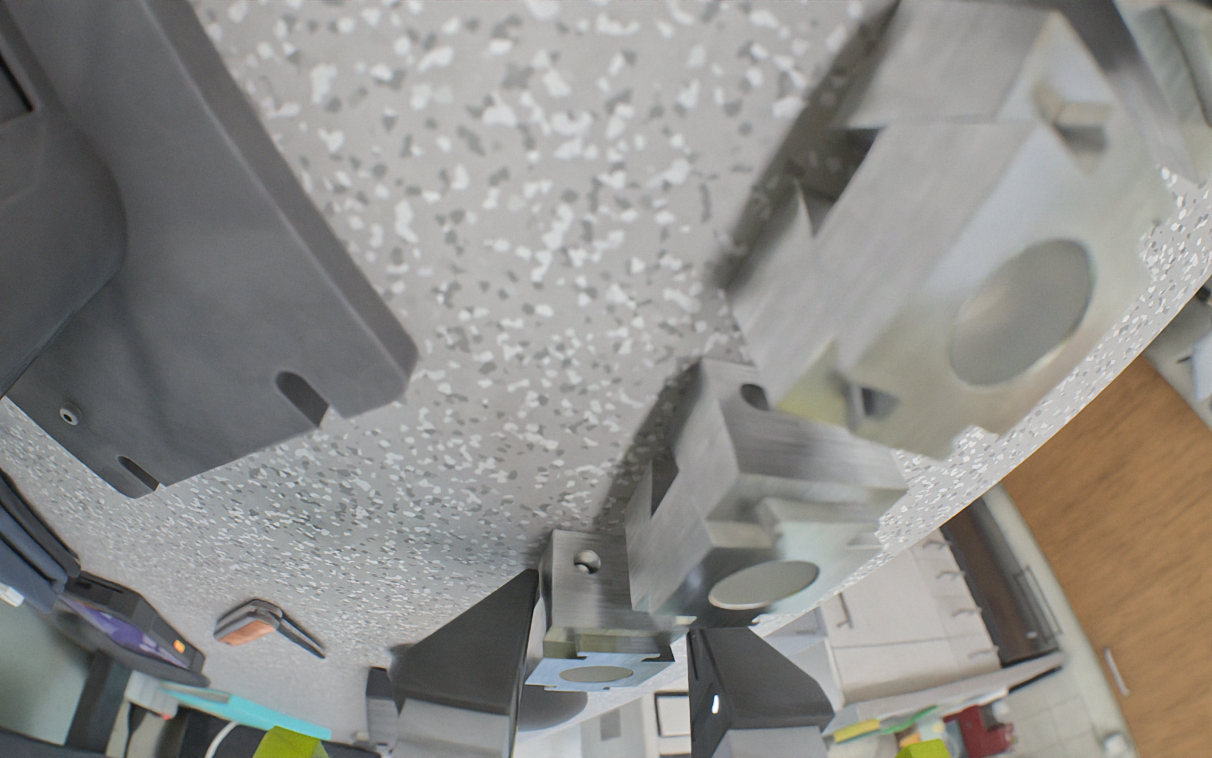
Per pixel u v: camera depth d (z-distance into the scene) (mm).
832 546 83
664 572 96
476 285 81
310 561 151
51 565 137
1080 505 1430
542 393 100
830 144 67
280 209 59
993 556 1537
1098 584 1264
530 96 60
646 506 114
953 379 54
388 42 53
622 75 59
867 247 52
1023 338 57
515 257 78
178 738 618
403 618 190
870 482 81
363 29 51
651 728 797
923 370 52
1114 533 1266
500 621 114
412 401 99
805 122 64
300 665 265
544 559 143
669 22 54
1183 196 68
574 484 123
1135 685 991
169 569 163
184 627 226
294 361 78
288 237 62
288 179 62
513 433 108
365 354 78
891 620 1120
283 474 115
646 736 782
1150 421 1228
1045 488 1597
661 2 52
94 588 173
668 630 125
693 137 66
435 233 74
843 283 55
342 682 293
